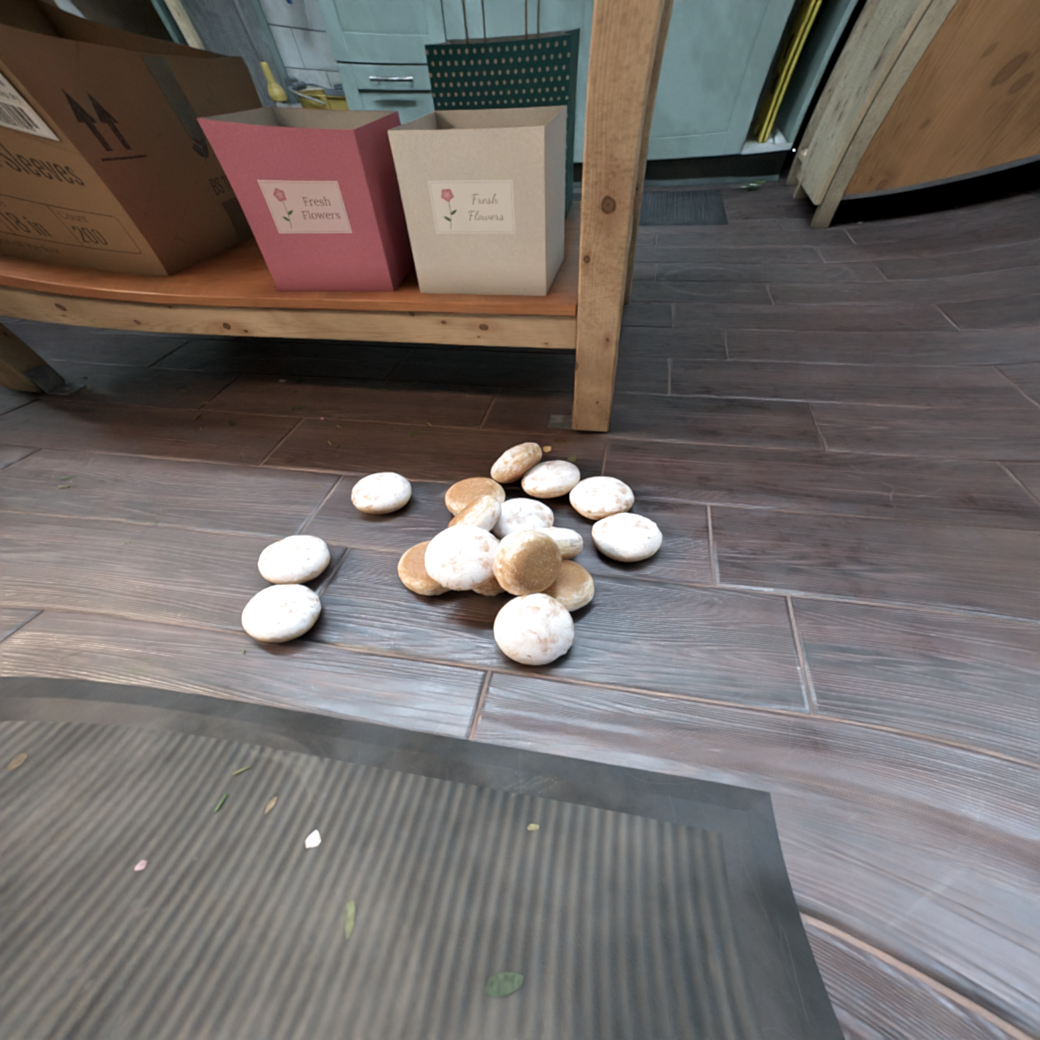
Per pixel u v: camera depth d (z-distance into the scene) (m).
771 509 0.758
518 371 1.106
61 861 0.480
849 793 0.477
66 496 0.854
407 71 2.171
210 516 0.801
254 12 2.642
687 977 0.400
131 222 0.876
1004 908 0.440
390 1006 0.399
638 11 0.535
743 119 2.089
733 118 2.091
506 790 0.485
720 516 0.749
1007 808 0.478
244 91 1.097
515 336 0.816
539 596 0.572
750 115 2.081
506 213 0.707
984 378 0.988
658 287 1.425
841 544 0.698
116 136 0.867
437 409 1.006
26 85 0.792
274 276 0.837
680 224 1.863
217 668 0.601
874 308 1.251
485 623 0.629
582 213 0.656
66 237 0.923
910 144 1.585
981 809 0.476
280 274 0.833
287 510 0.803
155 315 0.912
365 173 0.708
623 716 0.537
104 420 1.031
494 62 0.942
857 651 0.579
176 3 2.282
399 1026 0.395
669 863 0.439
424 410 1.005
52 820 0.501
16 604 0.692
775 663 0.573
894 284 1.347
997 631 0.594
